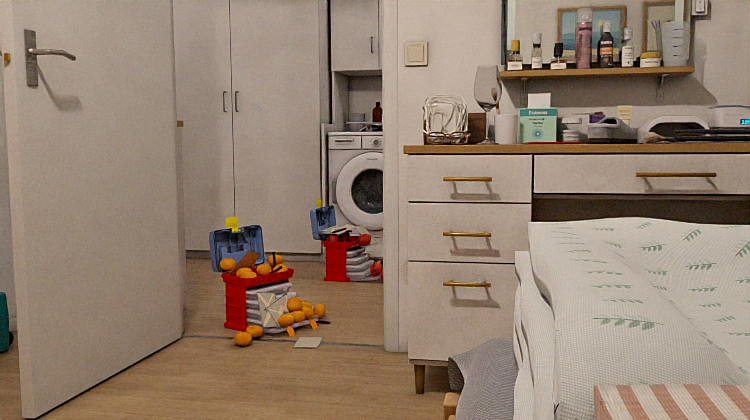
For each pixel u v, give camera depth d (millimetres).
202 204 4777
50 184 2035
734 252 853
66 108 2100
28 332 1960
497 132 2282
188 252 4885
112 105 2332
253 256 3055
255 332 2793
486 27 2448
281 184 4645
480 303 2073
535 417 428
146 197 2547
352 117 4918
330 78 4776
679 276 830
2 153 2899
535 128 2308
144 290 2543
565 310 440
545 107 2338
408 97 2528
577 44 2310
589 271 581
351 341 2773
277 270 3010
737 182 1896
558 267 600
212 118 4702
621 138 2051
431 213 2078
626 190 1957
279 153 4628
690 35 2315
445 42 2482
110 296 2336
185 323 3072
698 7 2276
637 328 412
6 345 2655
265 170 4659
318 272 4286
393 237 2588
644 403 297
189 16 4668
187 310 3316
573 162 1980
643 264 839
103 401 2137
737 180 1895
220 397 2165
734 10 2280
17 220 1933
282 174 4637
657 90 2348
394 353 2610
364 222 4497
